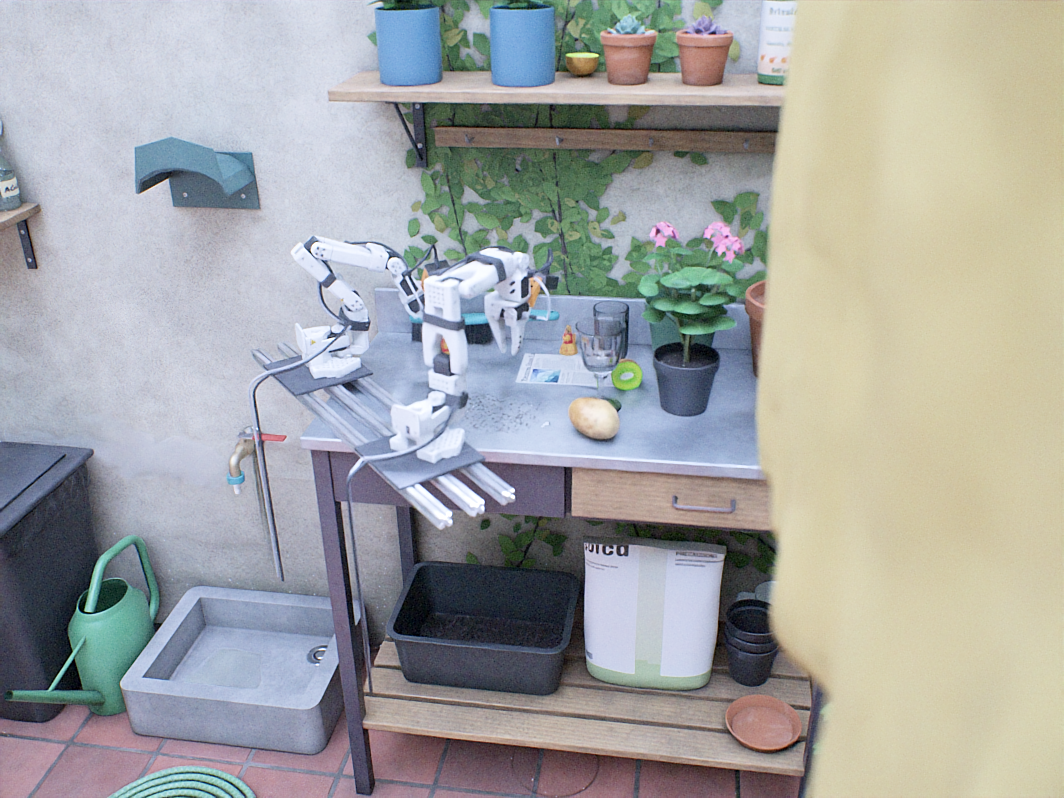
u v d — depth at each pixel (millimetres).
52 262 2092
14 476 2119
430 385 1551
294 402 2151
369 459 1517
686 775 2047
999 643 310
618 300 1910
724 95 1547
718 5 1668
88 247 2063
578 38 1722
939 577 362
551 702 1969
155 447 2264
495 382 1806
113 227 2033
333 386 1756
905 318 355
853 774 443
